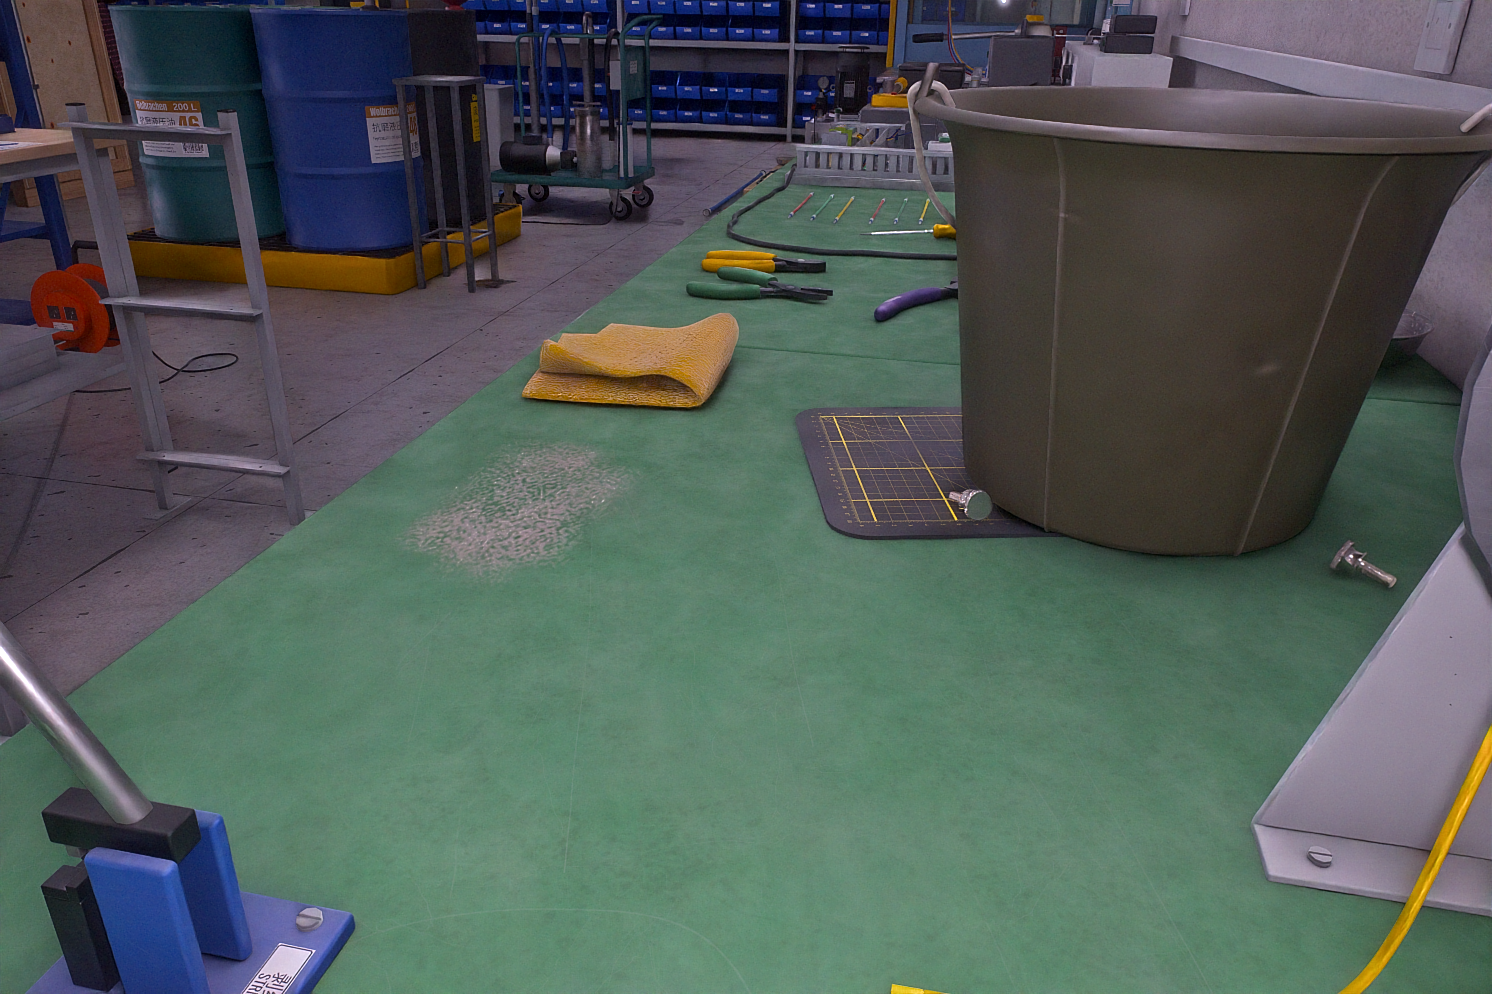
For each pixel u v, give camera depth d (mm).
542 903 377
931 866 397
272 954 345
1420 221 533
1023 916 376
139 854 308
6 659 294
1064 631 547
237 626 538
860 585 587
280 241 4463
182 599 2104
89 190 2158
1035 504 639
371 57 4060
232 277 4369
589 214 5911
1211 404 562
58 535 2341
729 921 371
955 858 401
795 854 401
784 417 822
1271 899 385
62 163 2257
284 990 333
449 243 4615
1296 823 410
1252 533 610
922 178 723
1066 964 357
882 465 733
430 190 4786
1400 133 649
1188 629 551
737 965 354
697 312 1093
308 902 376
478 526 644
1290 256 519
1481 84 983
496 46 9766
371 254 4236
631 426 799
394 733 462
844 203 1700
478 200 4963
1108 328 560
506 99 7413
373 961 353
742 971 352
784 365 939
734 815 420
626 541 629
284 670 504
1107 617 561
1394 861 398
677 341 894
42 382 2352
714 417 819
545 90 5833
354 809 419
